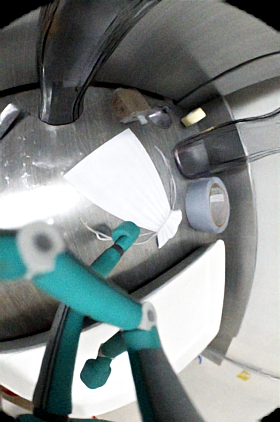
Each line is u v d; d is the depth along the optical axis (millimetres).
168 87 189
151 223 204
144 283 200
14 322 97
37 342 89
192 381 509
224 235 321
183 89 195
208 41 59
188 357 249
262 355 230
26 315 108
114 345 60
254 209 236
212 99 217
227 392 273
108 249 106
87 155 154
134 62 117
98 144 161
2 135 90
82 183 152
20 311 105
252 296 321
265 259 278
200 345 277
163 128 221
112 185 172
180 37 62
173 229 225
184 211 245
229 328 338
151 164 204
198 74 144
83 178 152
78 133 146
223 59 89
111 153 169
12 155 105
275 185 220
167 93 210
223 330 363
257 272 304
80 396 111
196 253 236
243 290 289
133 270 190
